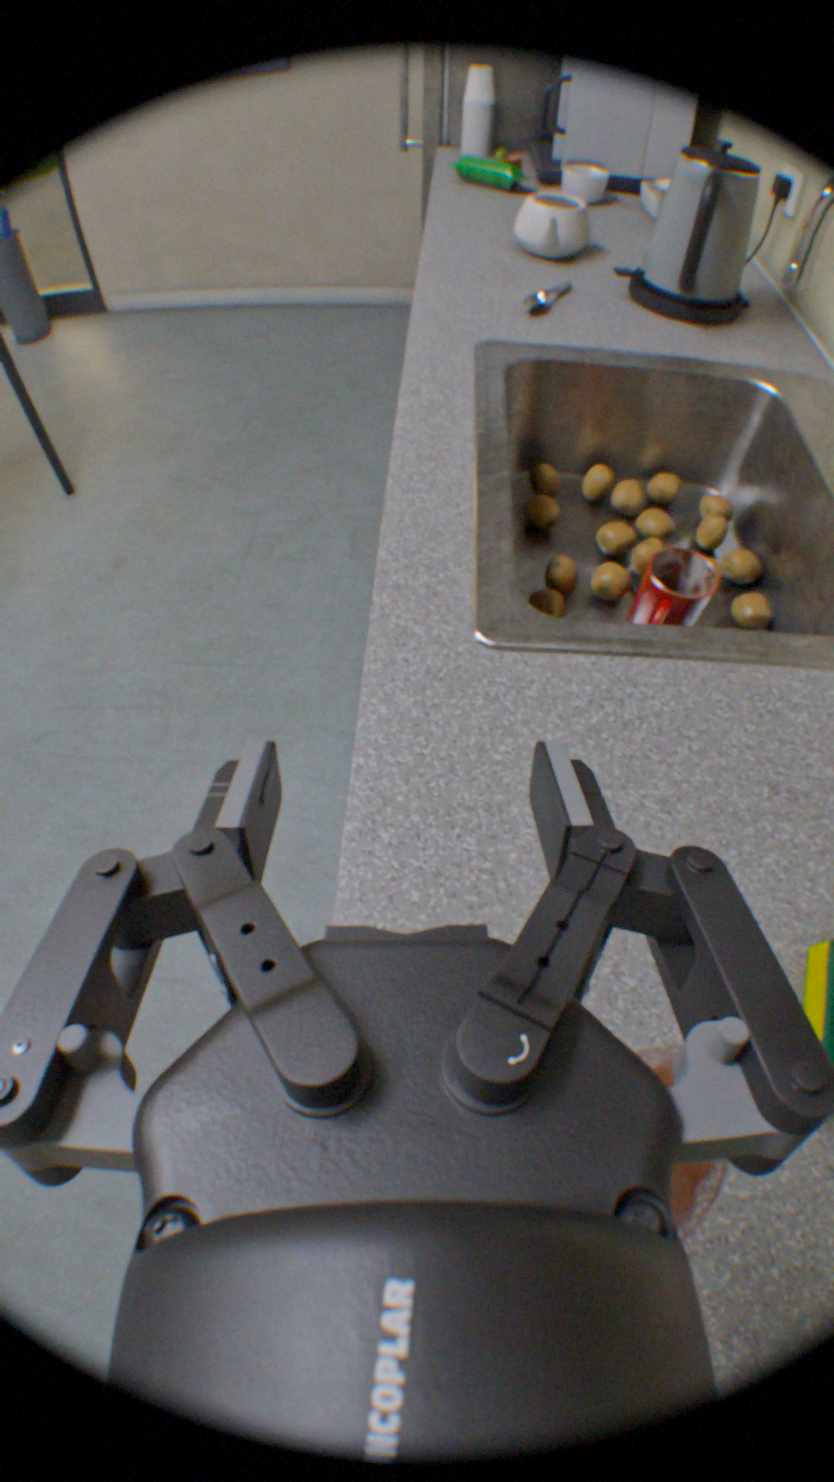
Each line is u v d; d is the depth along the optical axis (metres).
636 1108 0.087
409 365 0.751
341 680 1.624
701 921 0.115
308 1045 0.086
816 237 0.426
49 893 1.317
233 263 2.576
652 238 0.815
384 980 0.105
